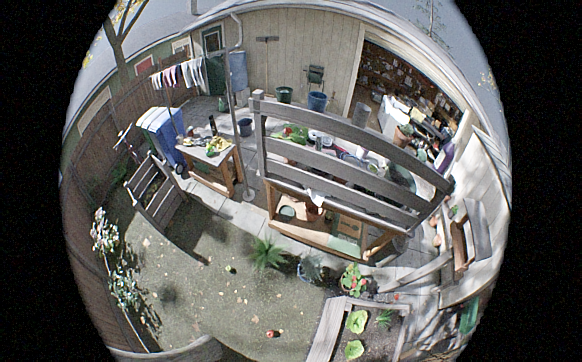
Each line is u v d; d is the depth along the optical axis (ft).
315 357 2.395
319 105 1.931
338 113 10.287
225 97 11.991
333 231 4.567
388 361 1.542
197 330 2.934
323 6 5.006
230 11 6.140
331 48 7.339
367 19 4.508
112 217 4.338
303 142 2.924
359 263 4.726
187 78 2.731
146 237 4.469
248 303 3.868
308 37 7.358
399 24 3.908
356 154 3.835
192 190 6.298
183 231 5.041
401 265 4.451
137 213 5.043
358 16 4.707
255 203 6.114
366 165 3.633
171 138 5.606
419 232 5.274
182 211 5.572
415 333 2.375
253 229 5.449
